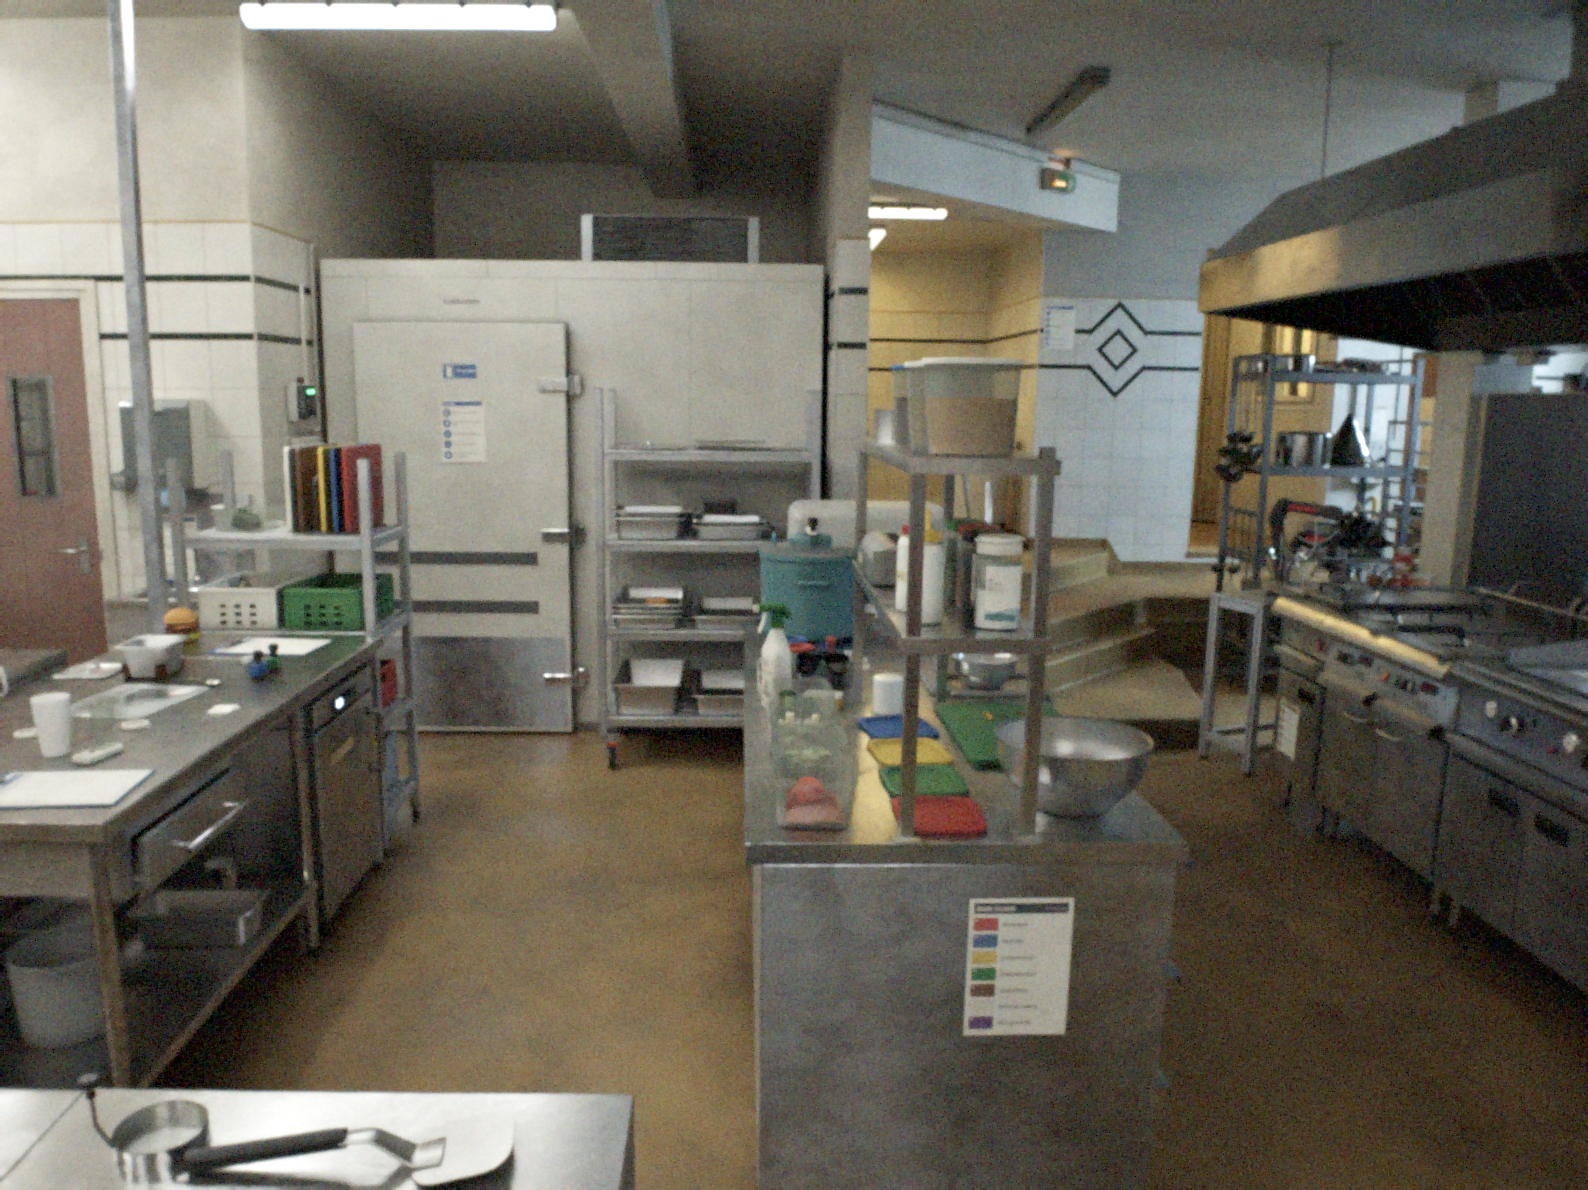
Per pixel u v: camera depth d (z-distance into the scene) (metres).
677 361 5.488
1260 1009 3.179
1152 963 2.083
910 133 6.058
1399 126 6.036
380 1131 1.190
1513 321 4.447
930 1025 2.092
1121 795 2.125
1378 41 4.624
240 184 4.631
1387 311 5.120
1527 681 3.259
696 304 5.444
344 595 4.030
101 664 3.431
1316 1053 2.958
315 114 5.361
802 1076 2.100
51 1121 1.233
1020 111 5.956
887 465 9.550
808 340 5.489
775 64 5.177
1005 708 2.865
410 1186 1.151
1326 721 4.329
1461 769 3.491
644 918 3.712
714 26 4.644
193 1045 2.925
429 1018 3.088
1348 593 4.552
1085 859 2.043
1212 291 4.935
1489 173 3.126
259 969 3.328
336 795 3.542
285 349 5.043
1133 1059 2.116
